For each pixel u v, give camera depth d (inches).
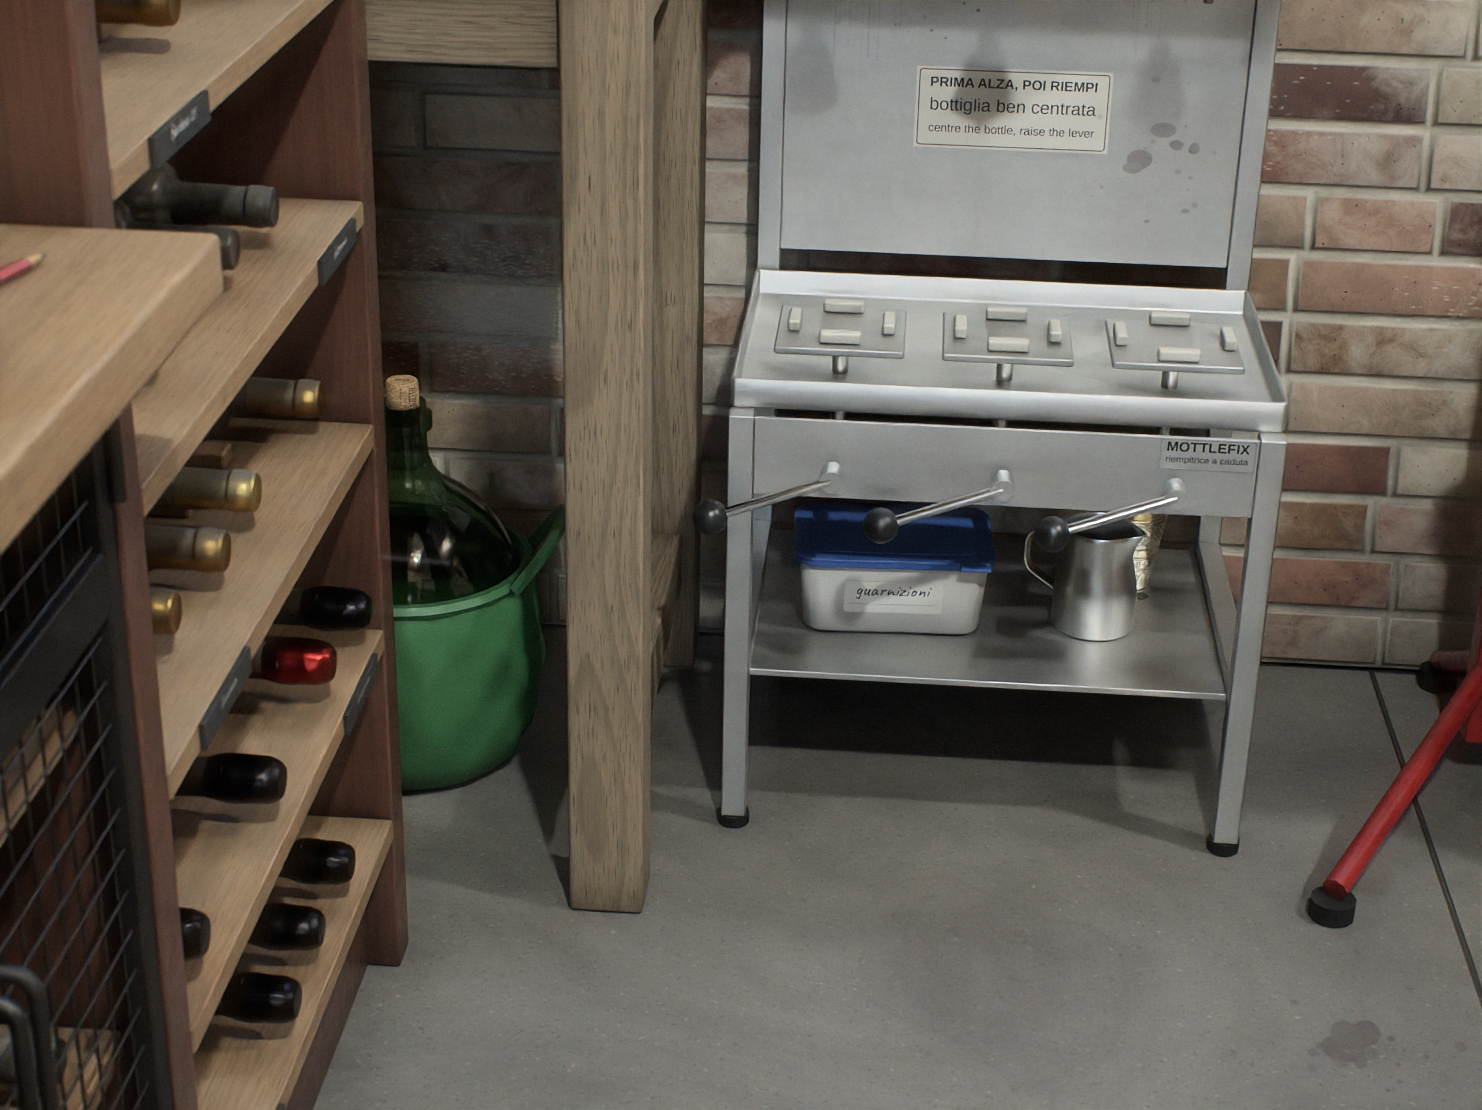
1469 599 108.81
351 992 84.96
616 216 79.47
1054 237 100.21
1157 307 100.59
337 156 74.79
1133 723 105.44
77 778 52.27
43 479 40.54
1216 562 103.37
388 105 102.84
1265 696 107.99
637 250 79.91
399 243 105.36
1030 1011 86.00
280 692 77.40
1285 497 107.50
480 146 103.28
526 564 95.64
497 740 97.71
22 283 46.97
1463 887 94.13
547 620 112.81
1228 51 96.45
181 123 55.73
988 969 88.30
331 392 78.16
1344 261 102.68
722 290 105.34
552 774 100.32
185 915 61.57
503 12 77.48
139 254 48.75
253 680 78.10
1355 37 98.61
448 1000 85.81
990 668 95.13
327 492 73.34
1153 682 94.36
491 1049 83.28
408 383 94.48
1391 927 91.40
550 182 103.78
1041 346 91.11
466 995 86.10
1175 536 108.52
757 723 104.67
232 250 65.76
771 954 88.85
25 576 48.60
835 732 104.11
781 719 105.05
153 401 59.58
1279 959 89.30
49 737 53.10
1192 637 97.98
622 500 83.78
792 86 98.34
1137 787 100.45
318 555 80.69
